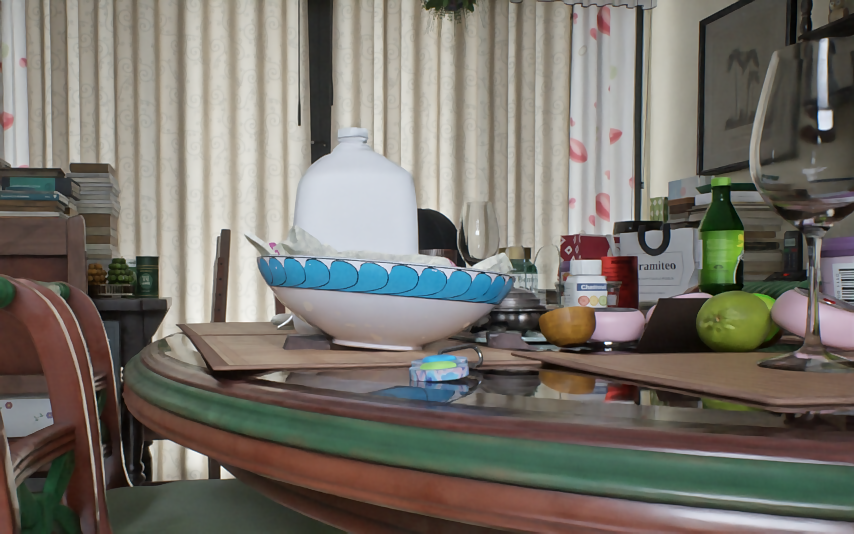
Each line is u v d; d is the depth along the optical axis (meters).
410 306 0.719
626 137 3.616
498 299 0.767
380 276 0.701
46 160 3.313
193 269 3.403
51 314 0.952
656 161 3.670
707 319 0.781
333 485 0.481
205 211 3.371
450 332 0.773
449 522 0.525
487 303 0.754
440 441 0.444
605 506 0.387
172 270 3.289
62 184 2.517
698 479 0.375
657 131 3.664
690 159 3.430
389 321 0.735
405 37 3.524
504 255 0.771
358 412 0.493
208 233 3.350
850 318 0.729
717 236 1.299
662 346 0.887
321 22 3.523
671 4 3.571
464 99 3.474
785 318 0.752
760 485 0.366
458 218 3.512
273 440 0.520
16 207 2.332
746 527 0.363
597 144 3.611
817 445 0.377
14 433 2.155
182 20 3.358
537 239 3.621
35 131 3.219
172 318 3.290
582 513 0.391
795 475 0.366
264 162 3.360
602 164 3.583
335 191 0.981
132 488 1.516
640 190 3.735
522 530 0.406
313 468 0.492
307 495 0.636
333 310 0.742
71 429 0.943
